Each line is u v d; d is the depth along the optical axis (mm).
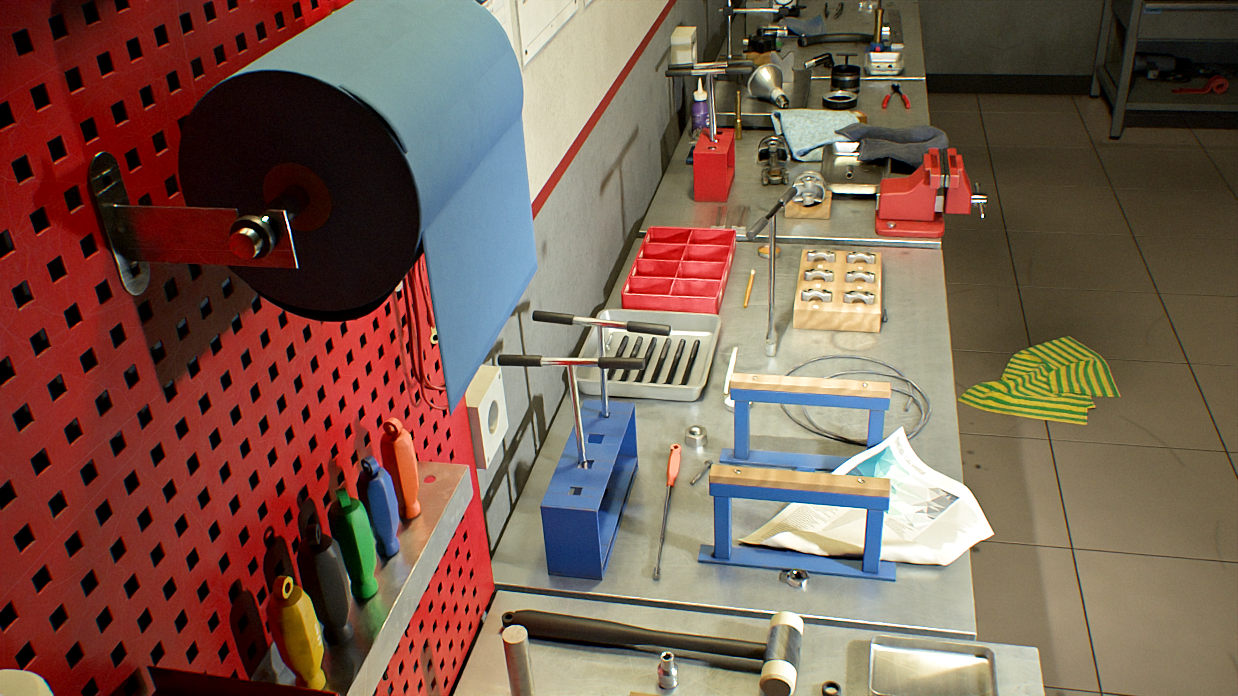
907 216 2149
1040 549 2624
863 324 1821
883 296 1929
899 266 2023
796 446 1568
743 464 1538
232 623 748
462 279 698
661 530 1418
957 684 1153
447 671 1176
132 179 618
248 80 598
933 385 1679
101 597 612
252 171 627
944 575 1324
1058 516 2722
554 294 1646
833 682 1159
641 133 2224
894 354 1763
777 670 1139
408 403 1030
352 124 598
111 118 597
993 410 3125
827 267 1955
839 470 1488
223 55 760
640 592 1333
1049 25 5239
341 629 831
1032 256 3929
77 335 581
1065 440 2989
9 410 535
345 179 617
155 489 655
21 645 552
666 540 1412
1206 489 2772
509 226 786
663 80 2433
